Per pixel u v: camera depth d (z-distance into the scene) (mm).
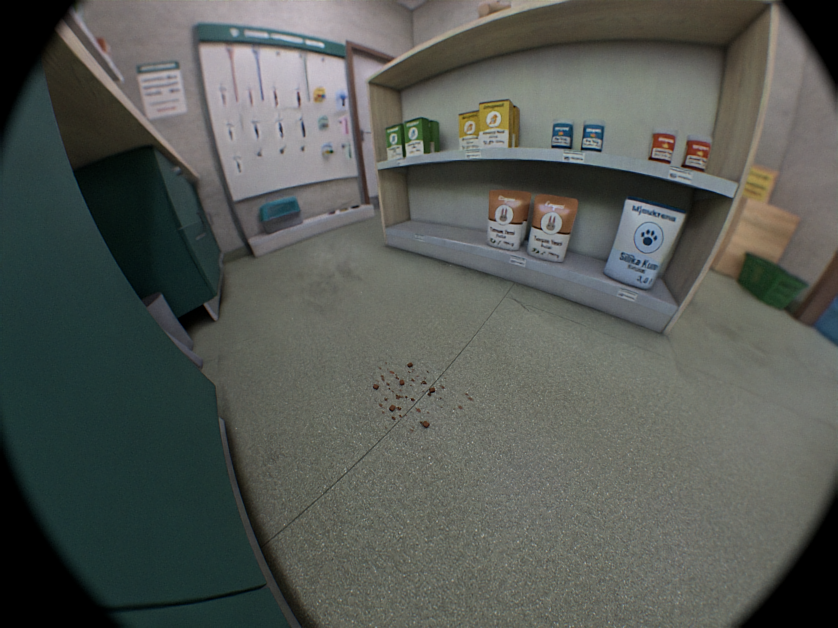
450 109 800
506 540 175
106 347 81
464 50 524
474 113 647
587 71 402
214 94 759
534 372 435
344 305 719
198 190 979
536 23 325
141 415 93
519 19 323
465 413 369
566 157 468
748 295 518
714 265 813
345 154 1786
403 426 352
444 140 911
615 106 411
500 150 586
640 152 432
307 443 310
